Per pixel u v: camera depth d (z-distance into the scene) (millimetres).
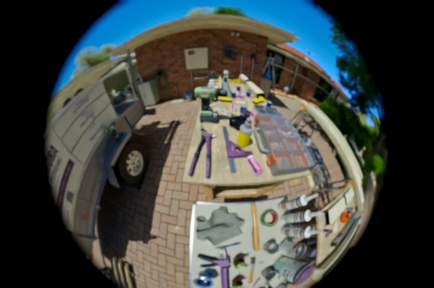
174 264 449
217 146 497
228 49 1708
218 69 2247
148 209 893
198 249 289
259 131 551
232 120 547
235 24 965
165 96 2845
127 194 954
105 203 708
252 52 1759
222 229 327
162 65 2006
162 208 941
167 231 755
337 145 613
